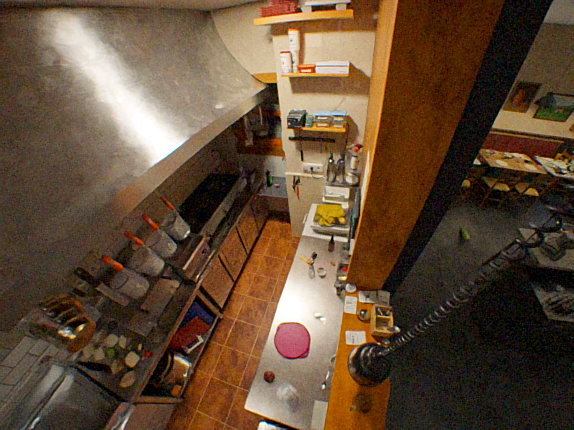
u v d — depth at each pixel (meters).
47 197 0.606
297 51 1.504
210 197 2.562
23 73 0.625
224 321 2.382
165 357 1.671
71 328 0.653
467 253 2.767
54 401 1.129
